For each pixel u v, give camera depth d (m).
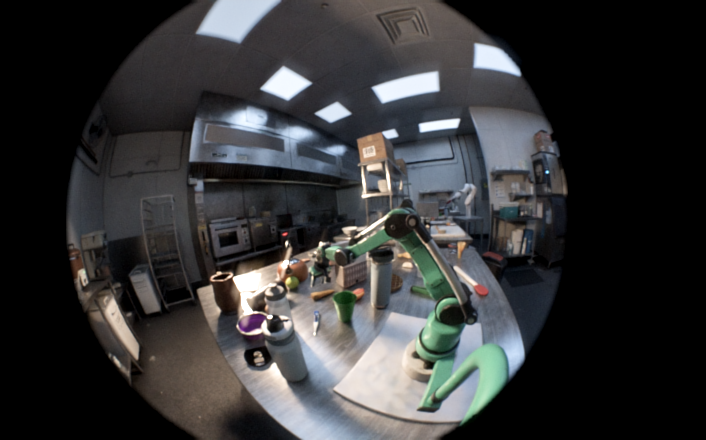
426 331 0.196
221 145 1.557
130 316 0.560
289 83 1.575
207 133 1.379
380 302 0.492
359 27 0.608
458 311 0.141
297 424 0.095
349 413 0.120
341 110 2.421
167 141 1.638
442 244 1.201
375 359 0.261
